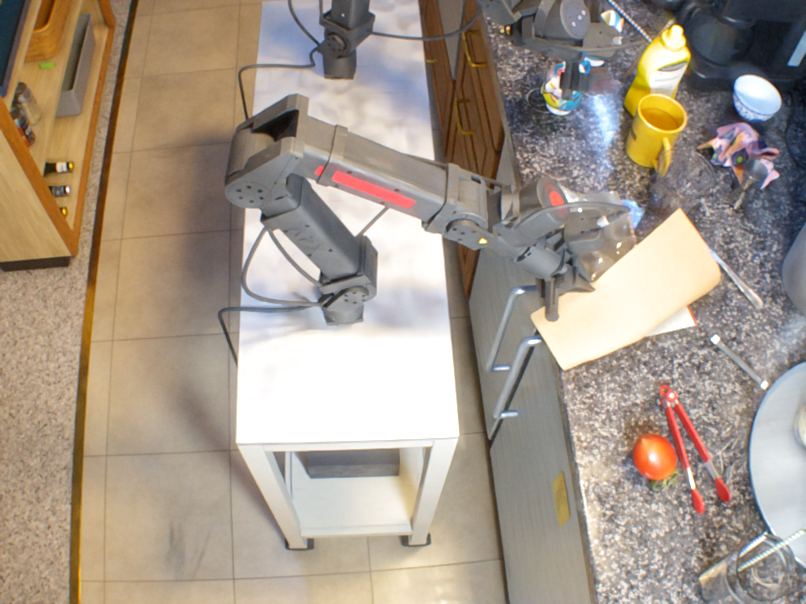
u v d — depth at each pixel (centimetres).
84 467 193.1
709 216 123.8
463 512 191.4
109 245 224.5
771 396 108.7
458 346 212.5
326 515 168.5
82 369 205.7
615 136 130.8
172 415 200.9
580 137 130.4
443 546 187.3
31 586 177.5
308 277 103.9
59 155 226.8
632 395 108.8
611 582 96.4
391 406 111.9
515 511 160.7
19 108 187.5
